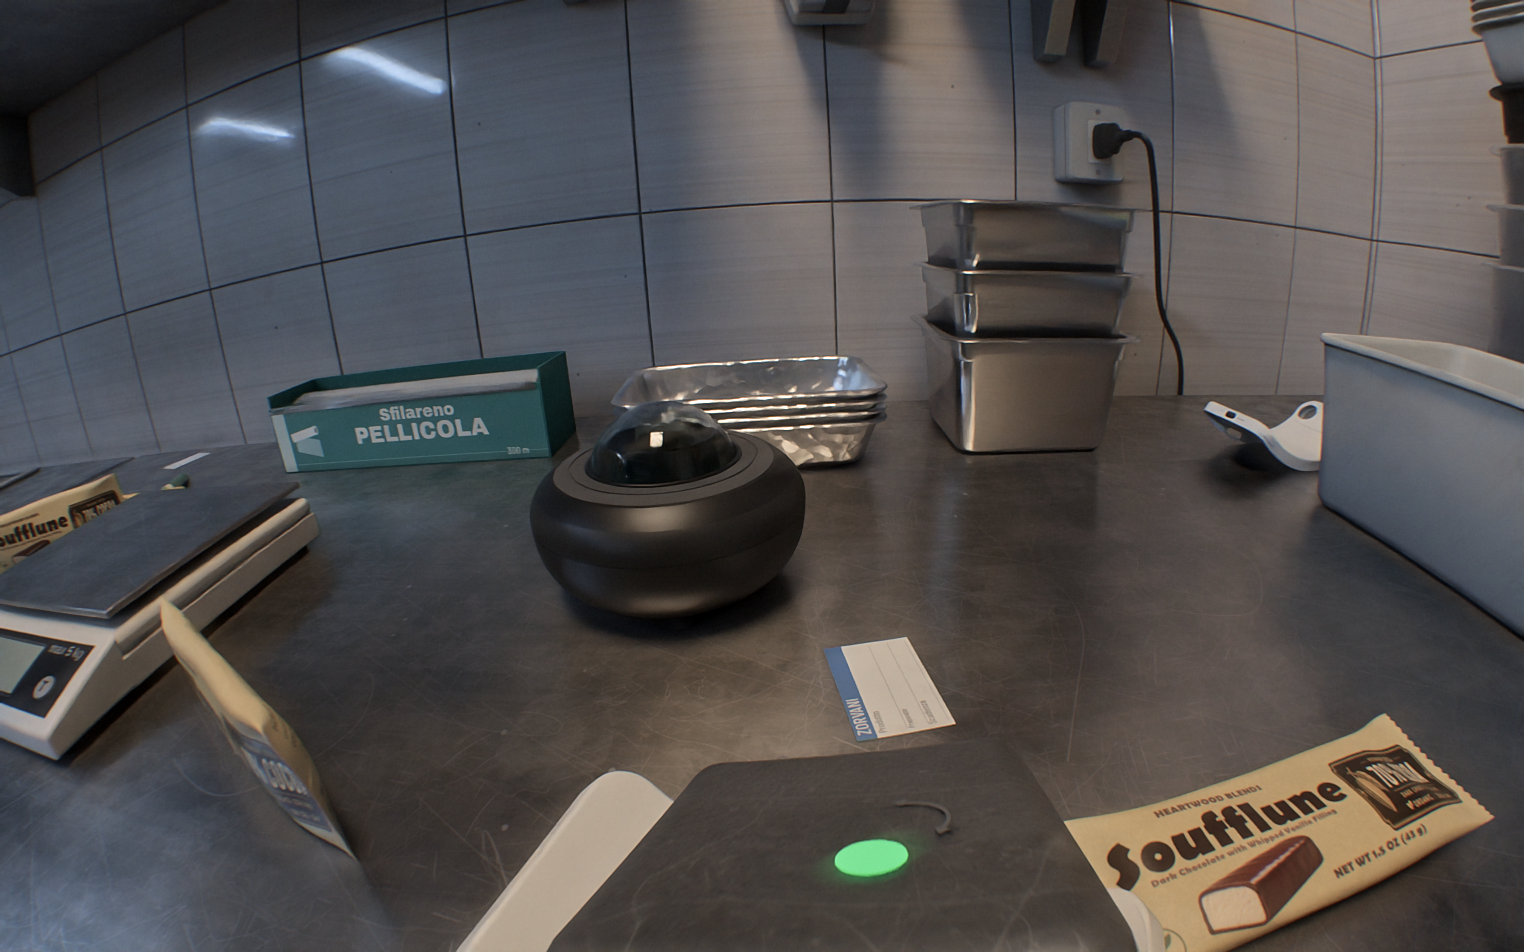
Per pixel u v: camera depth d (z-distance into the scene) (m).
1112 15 0.479
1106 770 0.194
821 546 0.374
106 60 0.517
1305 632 0.242
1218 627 0.259
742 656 0.280
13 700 0.189
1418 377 0.256
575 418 0.684
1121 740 0.206
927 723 0.229
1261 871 0.126
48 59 0.437
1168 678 0.233
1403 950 0.097
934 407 0.574
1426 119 0.444
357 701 0.252
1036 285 0.438
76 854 0.146
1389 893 0.115
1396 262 0.549
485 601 0.333
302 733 0.229
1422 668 0.197
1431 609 0.232
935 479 0.460
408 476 0.540
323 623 0.312
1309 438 0.448
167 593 0.270
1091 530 0.365
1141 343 0.660
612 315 0.671
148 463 0.674
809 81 0.576
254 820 0.182
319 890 0.159
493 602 0.332
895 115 0.585
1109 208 0.409
